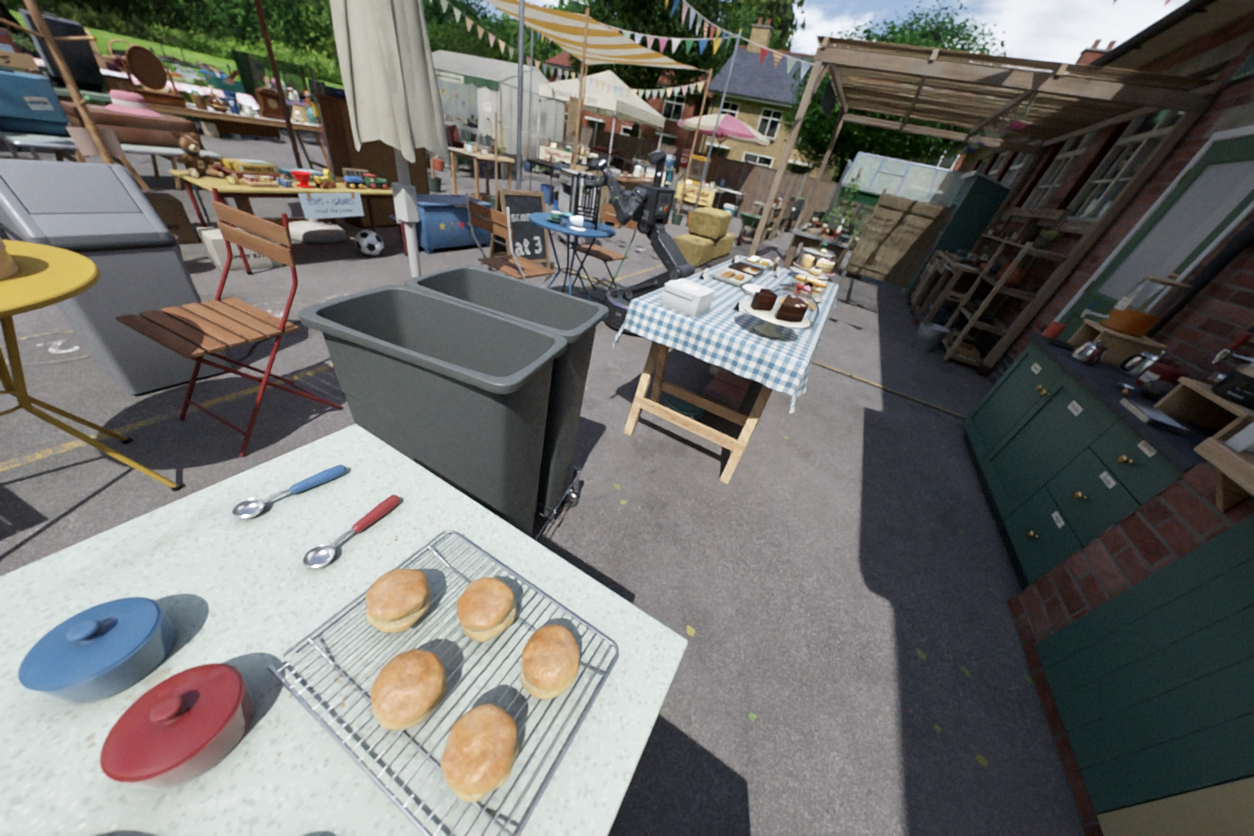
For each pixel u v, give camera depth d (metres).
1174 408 1.569
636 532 1.591
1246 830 0.789
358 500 0.596
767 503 1.881
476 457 0.878
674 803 0.947
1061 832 1.046
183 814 0.323
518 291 1.217
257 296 2.576
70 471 1.344
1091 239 3.344
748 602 1.428
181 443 1.523
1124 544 1.304
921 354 4.338
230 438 1.588
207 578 0.469
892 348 4.315
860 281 7.419
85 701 0.360
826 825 0.967
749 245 8.452
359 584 0.496
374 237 3.469
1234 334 1.930
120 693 0.374
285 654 0.409
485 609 0.444
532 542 0.594
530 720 0.417
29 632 0.398
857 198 9.023
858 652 1.352
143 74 3.625
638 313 1.685
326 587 0.486
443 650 0.454
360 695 0.407
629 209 2.444
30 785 0.320
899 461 2.420
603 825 0.363
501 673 0.447
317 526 0.549
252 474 0.598
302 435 1.674
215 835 0.317
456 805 0.356
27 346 1.795
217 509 0.542
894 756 1.117
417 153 4.363
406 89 1.502
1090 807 1.066
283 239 1.387
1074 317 3.204
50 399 1.576
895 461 2.411
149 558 0.475
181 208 2.927
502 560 0.560
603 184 2.536
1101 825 1.008
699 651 1.252
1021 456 2.076
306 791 0.346
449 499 0.629
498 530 0.600
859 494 2.074
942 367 4.103
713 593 1.431
